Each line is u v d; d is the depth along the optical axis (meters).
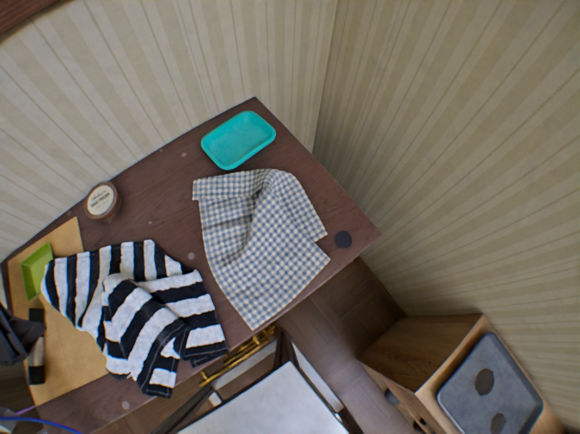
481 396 0.473
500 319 0.519
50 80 0.245
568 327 0.337
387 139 0.581
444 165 0.472
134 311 0.310
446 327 0.671
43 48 0.211
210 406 0.902
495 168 0.370
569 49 0.183
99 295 0.326
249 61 0.454
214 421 0.328
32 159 0.299
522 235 0.375
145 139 0.441
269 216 0.390
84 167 0.386
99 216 0.387
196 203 0.429
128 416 0.847
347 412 0.758
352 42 0.485
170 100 0.412
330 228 0.416
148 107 0.393
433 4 0.298
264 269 0.383
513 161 0.332
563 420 0.405
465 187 0.452
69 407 0.272
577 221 0.267
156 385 0.299
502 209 0.394
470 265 0.543
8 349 0.219
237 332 0.346
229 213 0.421
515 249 0.402
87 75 0.278
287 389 0.356
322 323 1.071
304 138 0.844
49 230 0.397
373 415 0.894
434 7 0.300
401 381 0.587
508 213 0.385
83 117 0.320
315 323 1.071
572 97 0.208
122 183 0.443
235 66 0.443
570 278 0.308
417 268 0.768
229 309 0.359
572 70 0.192
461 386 0.489
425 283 0.770
